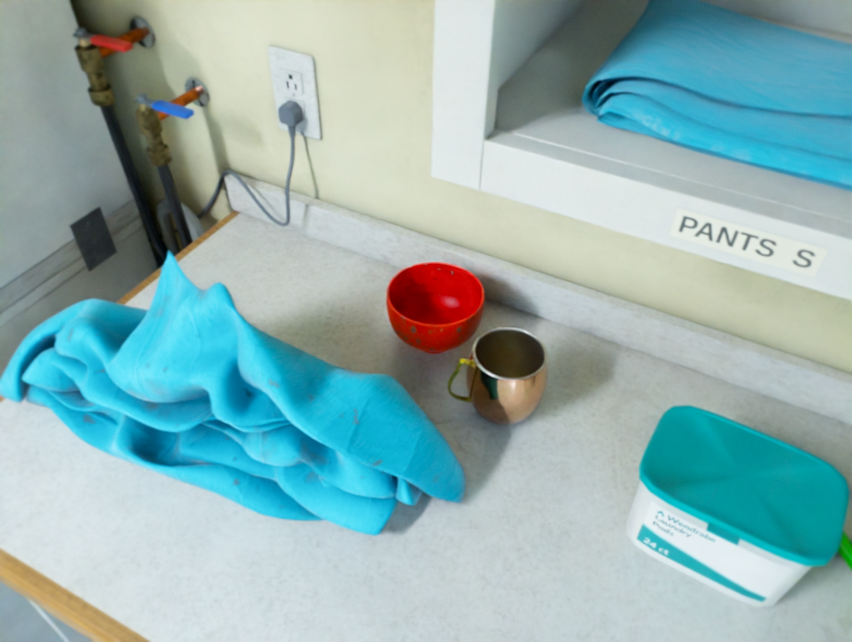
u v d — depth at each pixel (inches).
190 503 28.83
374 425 25.83
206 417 27.37
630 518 27.62
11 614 48.43
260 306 37.50
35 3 35.22
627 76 18.12
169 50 38.76
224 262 40.10
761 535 23.54
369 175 37.69
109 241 44.75
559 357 35.22
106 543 27.47
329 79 34.88
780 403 33.34
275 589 26.27
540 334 36.38
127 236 46.15
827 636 25.42
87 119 40.27
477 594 26.29
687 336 33.62
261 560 27.09
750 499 24.54
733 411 32.92
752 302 31.69
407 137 34.89
